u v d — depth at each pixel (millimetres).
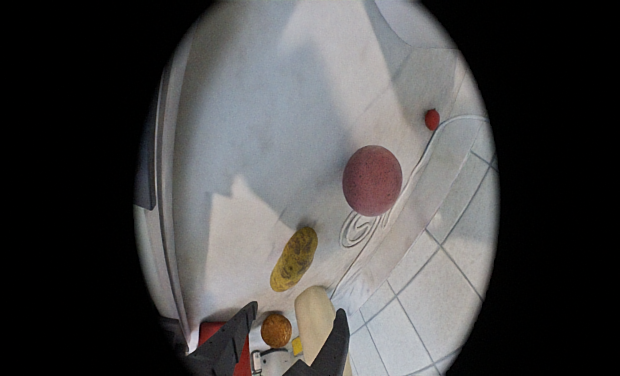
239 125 86
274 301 247
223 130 83
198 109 69
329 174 143
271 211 136
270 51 71
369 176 102
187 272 127
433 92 141
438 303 199
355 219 200
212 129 79
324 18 71
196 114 70
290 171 122
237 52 64
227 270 152
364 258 322
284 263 150
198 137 77
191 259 121
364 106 118
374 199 104
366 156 107
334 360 54
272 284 165
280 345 245
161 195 67
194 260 123
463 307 156
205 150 83
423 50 105
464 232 172
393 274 300
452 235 191
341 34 80
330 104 105
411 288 255
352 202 117
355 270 341
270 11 59
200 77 61
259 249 157
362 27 81
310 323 228
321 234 192
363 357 351
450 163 186
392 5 58
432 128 143
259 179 114
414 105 140
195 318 179
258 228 140
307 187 140
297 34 72
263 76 77
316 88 95
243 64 69
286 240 168
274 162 112
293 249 146
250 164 104
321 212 168
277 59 75
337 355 56
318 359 54
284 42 71
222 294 173
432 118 141
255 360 395
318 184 144
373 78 106
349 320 427
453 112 174
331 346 61
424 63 114
